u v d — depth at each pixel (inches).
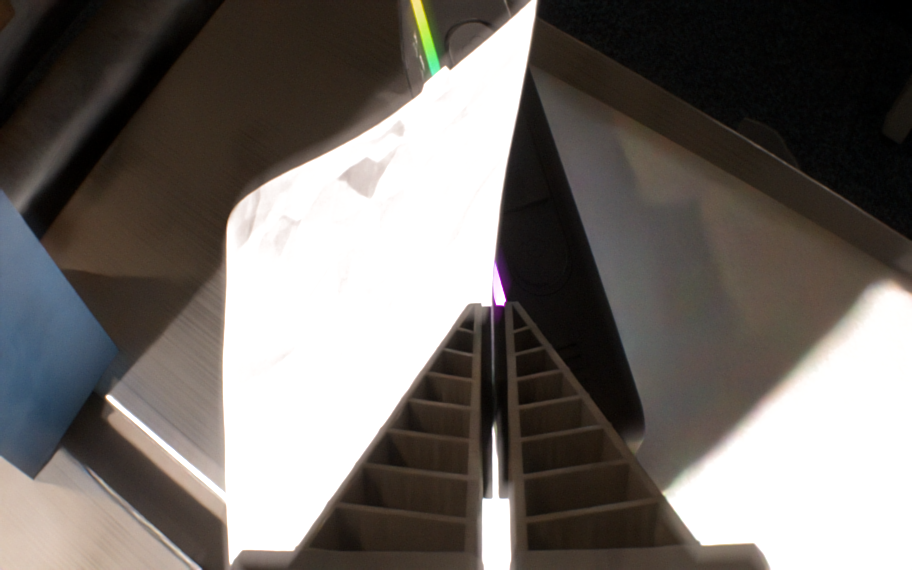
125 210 14.80
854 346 13.69
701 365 13.56
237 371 11.69
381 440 4.94
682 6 58.28
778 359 13.60
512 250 11.00
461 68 11.71
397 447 5.04
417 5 12.70
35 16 17.43
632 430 10.22
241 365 11.65
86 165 16.46
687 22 57.69
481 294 7.46
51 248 14.49
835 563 12.27
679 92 55.23
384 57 16.14
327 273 10.98
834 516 12.56
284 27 16.46
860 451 12.97
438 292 8.47
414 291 9.00
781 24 57.81
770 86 55.56
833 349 13.67
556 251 10.97
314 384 10.19
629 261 14.31
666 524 4.14
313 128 15.48
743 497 12.70
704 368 13.54
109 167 15.17
